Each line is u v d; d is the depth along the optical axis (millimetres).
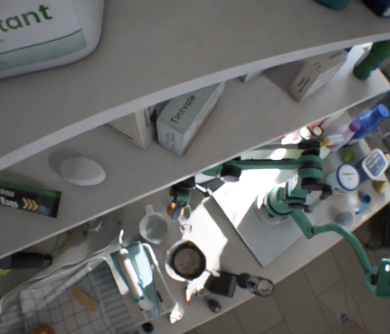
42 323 671
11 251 421
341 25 273
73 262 824
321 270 1757
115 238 861
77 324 686
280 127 560
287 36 251
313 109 587
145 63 220
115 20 237
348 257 1803
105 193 478
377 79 658
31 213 450
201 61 226
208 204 937
